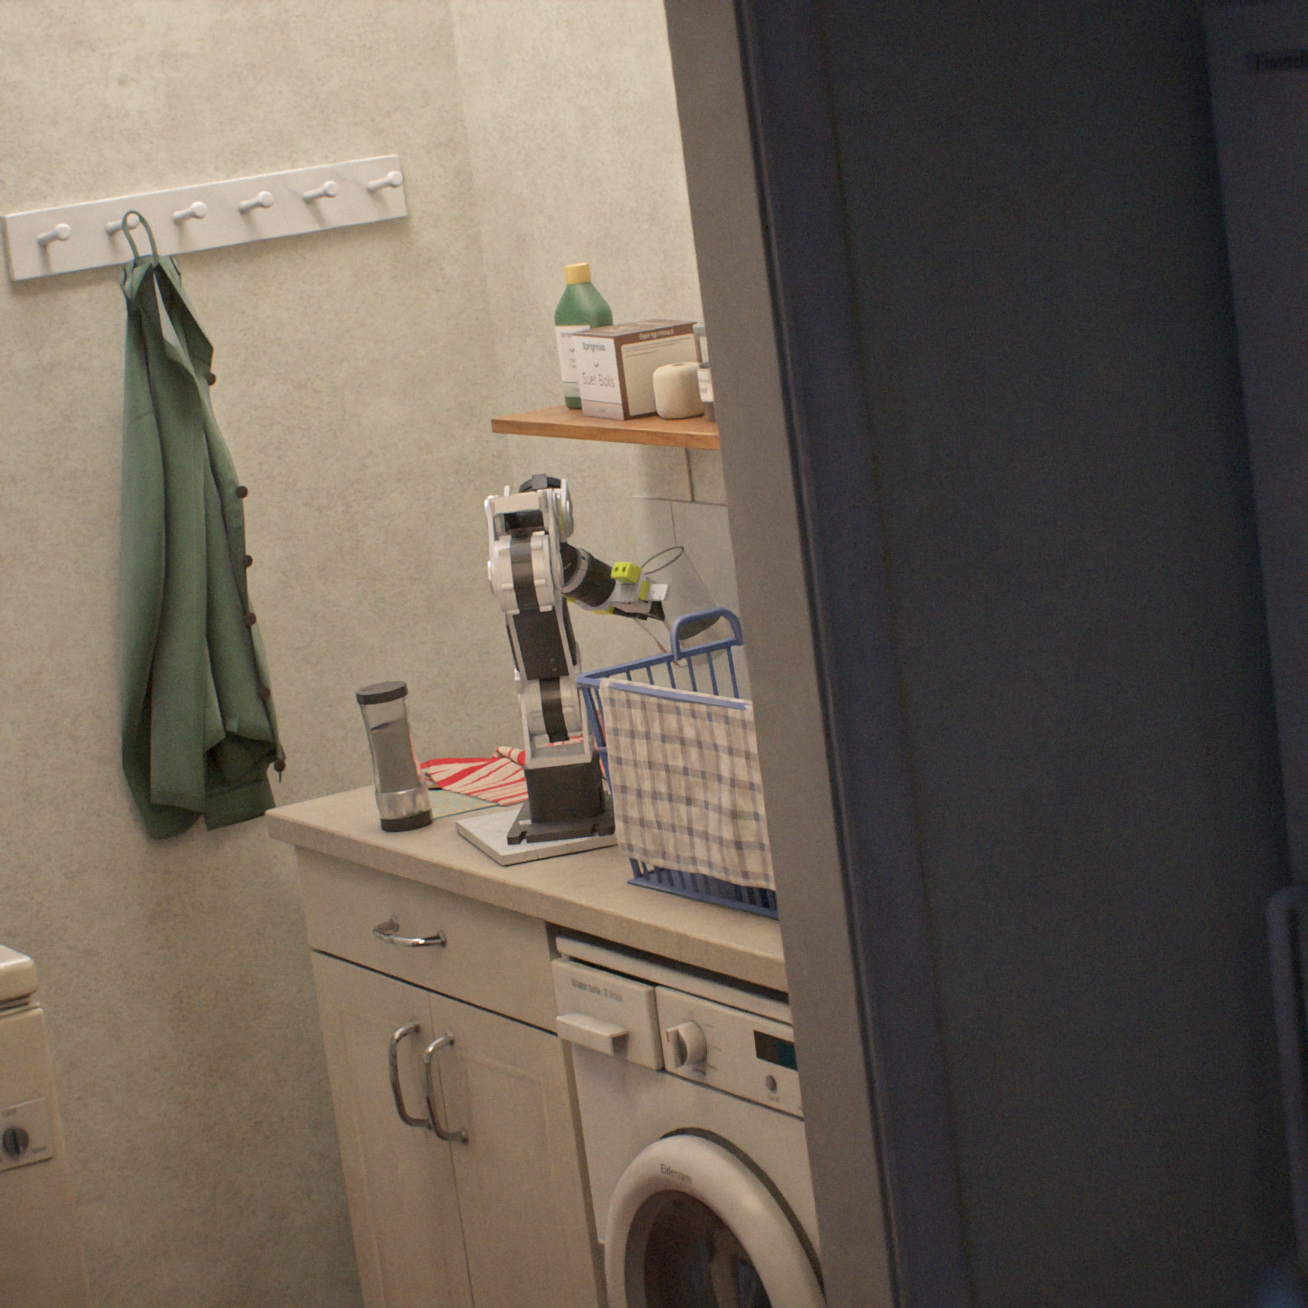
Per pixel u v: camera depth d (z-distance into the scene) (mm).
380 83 5424
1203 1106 3189
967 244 2996
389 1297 5065
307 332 5399
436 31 5462
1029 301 3031
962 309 2999
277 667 5418
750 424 2968
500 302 5513
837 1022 3031
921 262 2976
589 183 5228
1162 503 3115
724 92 2905
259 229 5329
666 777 4205
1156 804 3137
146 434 5112
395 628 5508
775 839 3058
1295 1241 3254
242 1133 5449
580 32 5169
